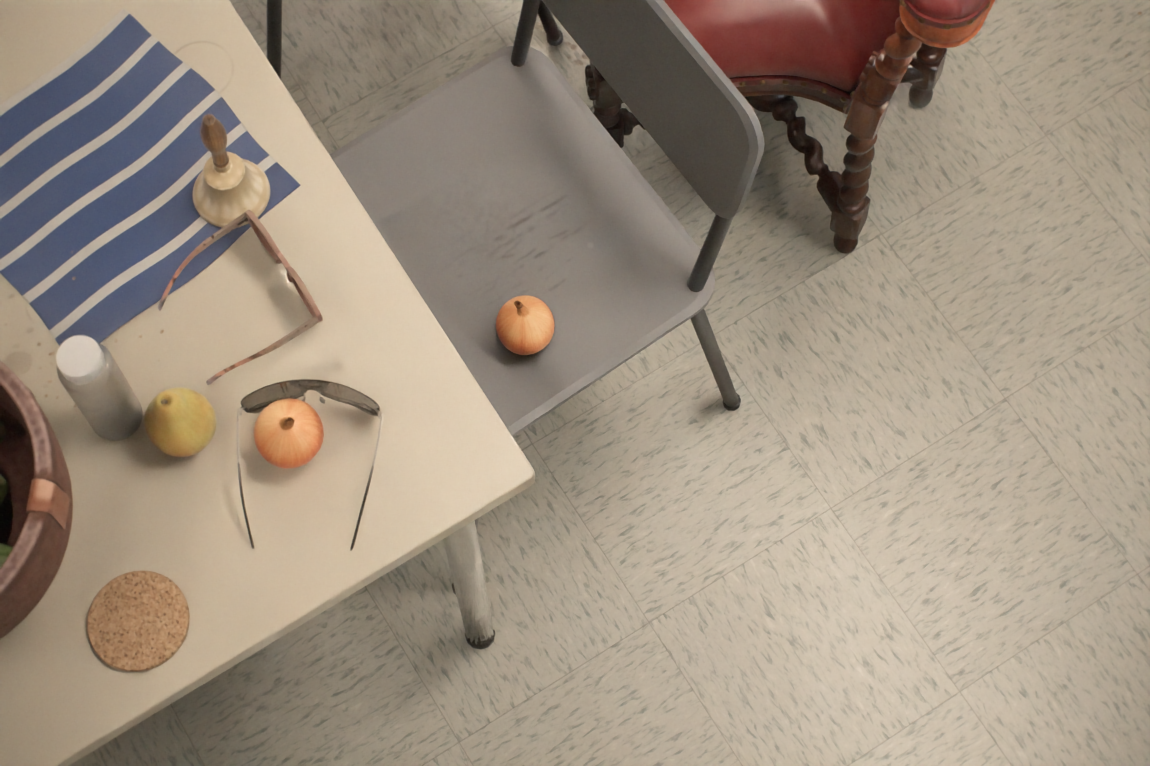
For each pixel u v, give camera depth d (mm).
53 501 1746
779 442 2765
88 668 1899
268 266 2053
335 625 2672
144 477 1969
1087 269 2859
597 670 2648
